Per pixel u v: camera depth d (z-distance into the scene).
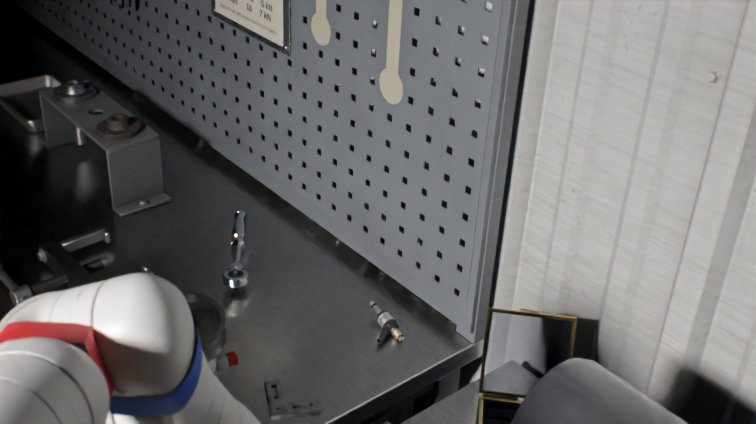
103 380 0.462
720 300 0.933
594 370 0.767
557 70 1.012
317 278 1.305
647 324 1.020
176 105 1.664
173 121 1.730
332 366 1.141
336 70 1.236
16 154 1.586
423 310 1.251
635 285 1.014
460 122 1.070
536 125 1.055
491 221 1.098
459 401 1.097
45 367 0.432
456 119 1.074
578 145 1.011
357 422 1.093
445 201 1.136
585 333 1.101
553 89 1.025
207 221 1.425
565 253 1.077
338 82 1.240
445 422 1.065
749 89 0.817
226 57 1.464
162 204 1.463
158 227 1.403
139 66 1.741
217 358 0.999
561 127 1.032
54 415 0.414
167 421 0.551
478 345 1.201
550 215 1.087
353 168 1.274
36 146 1.616
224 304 1.242
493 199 1.081
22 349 0.442
